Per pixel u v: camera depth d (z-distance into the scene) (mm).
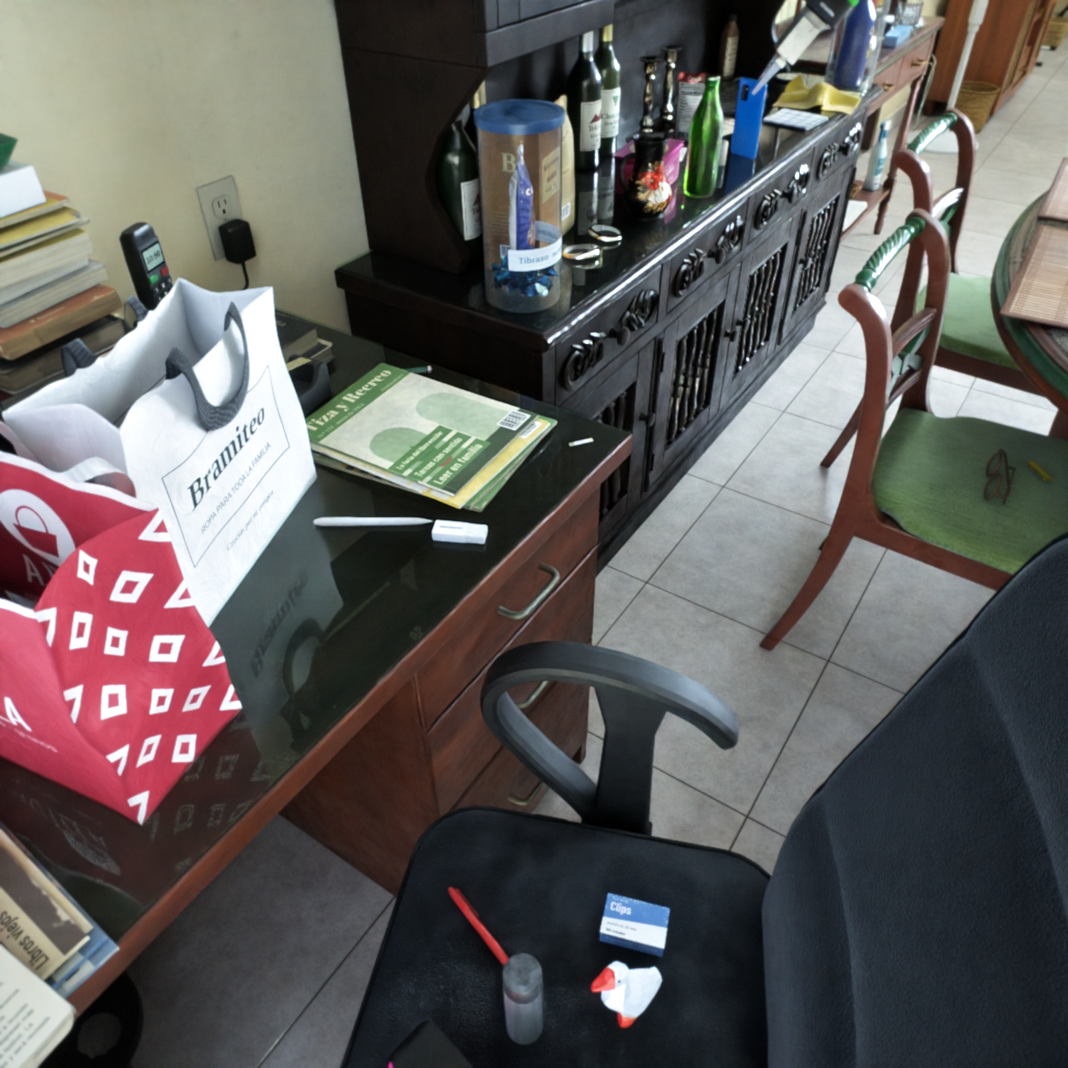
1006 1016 524
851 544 2118
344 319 1633
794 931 814
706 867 1007
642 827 1100
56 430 764
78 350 799
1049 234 1662
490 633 1073
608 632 1904
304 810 1465
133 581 650
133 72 1129
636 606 1964
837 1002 716
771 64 1866
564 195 1570
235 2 1214
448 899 977
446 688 1024
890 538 1522
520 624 1142
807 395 2646
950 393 2645
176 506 816
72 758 700
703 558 2085
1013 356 1412
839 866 774
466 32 1238
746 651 1857
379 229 1557
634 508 2051
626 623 1924
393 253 1572
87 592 618
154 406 773
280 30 1291
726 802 1579
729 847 1511
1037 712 583
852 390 2665
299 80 1352
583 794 1082
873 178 3399
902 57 2859
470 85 1283
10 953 602
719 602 1971
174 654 704
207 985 1345
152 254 1114
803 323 2784
